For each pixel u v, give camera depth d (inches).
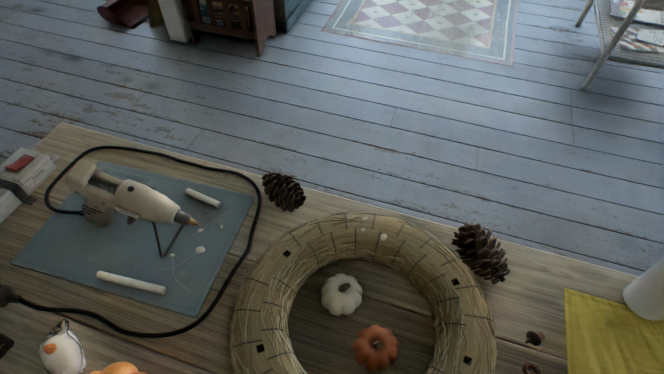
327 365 19.15
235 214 24.48
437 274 19.99
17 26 94.57
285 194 23.40
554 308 20.94
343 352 19.53
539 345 19.76
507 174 66.43
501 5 101.83
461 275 19.96
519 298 21.28
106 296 21.27
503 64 85.79
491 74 83.66
